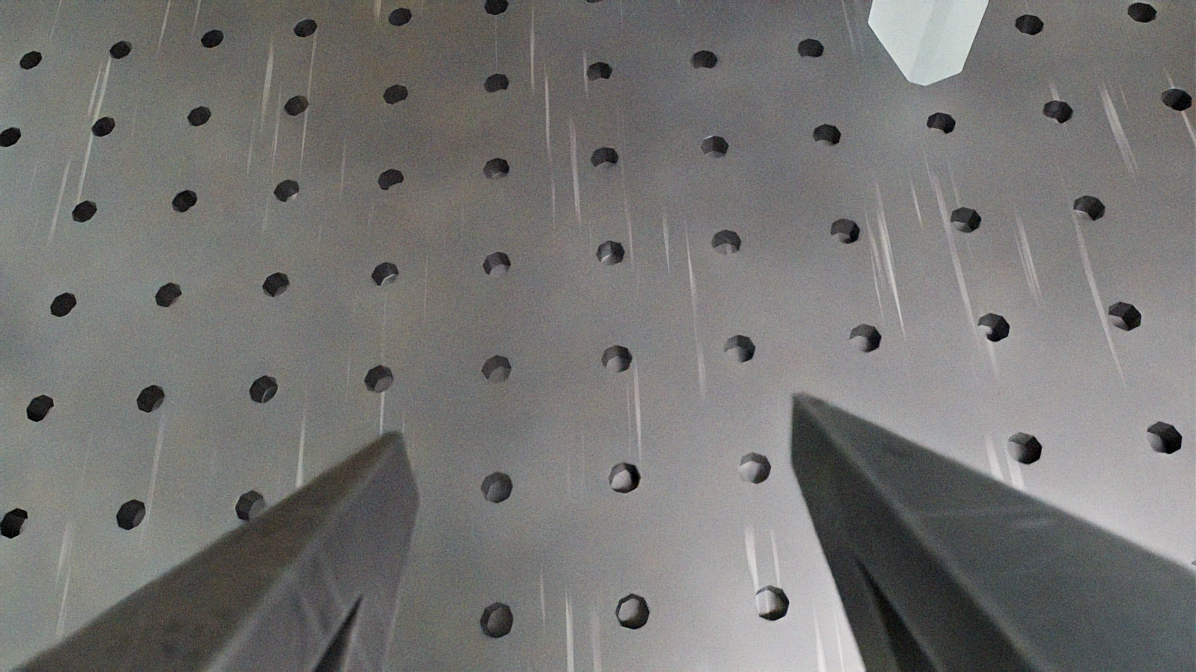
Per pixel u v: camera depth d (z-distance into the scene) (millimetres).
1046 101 403
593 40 446
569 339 380
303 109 461
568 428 363
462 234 407
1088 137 393
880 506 71
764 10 442
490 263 408
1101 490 331
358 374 383
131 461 378
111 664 59
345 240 412
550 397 370
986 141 398
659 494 348
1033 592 56
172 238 423
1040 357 354
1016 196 385
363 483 84
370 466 87
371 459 89
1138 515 326
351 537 81
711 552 337
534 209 408
